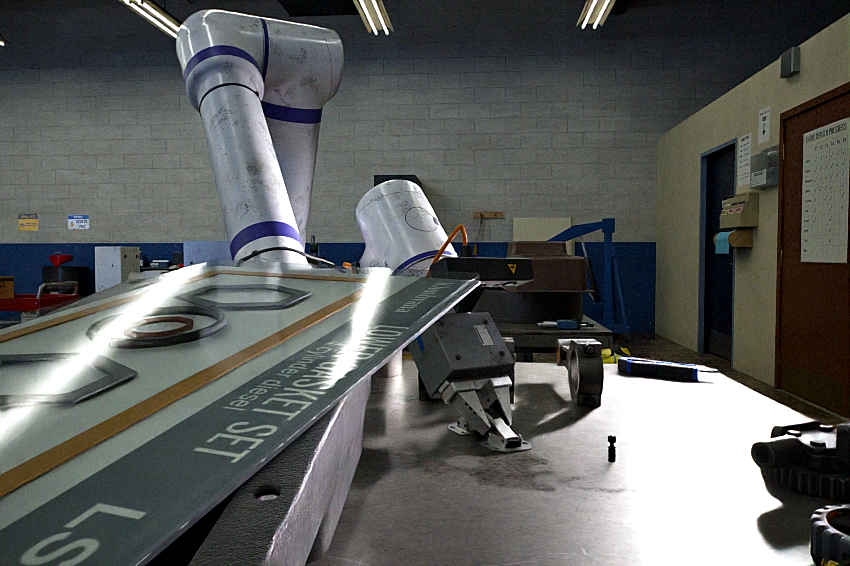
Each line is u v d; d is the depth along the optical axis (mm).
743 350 5847
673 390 995
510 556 450
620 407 886
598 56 8723
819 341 4539
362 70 8996
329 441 391
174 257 5975
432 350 750
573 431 766
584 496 561
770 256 5309
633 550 459
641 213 8756
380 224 842
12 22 9394
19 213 9499
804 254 4750
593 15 7548
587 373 876
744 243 5659
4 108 9455
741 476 611
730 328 6408
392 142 9000
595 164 8782
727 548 462
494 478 606
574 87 8765
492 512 526
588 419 821
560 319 1826
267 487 236
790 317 4964
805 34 8492
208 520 482
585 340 915
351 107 9029
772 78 5281
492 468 634
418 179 8500
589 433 757
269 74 1190
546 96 8801
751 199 5533
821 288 4515
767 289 5362
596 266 8834
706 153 6805
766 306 5380
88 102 9345
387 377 1100
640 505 541
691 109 8649
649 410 868
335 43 1236
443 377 733
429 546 465
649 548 462
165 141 9272
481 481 598
